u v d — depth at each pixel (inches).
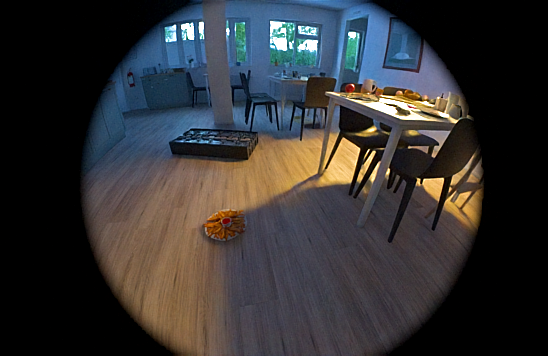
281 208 52.24
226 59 98.90
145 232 42.55
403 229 46.27
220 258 38.20
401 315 28.35
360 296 31.99
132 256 36.46
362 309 29.94
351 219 49.33
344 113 60.59
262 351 24.45
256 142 90.20
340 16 159.91
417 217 50.15
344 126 61.78
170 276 33.78
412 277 34.66
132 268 34.03
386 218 49.81
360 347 24.59
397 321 27.53
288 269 36.73
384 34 114.70
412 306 29.49
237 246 41.01
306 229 45.94
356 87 58.19
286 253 39.93
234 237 43.11
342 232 45.39
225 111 116.03
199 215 48.76
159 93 155.30
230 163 74.14
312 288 33.46
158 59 151.84
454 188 41.29
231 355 23.58
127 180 61.55
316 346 25.18
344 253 40.20
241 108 162.99
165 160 75.14
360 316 28.92
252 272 35.90
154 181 61.61
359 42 189.39
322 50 183.66
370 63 136.74
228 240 42.30
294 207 52.78
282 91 98.30
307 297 32.00
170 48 153.43
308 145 92.93
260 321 28.30
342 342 25.52
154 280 32.63
